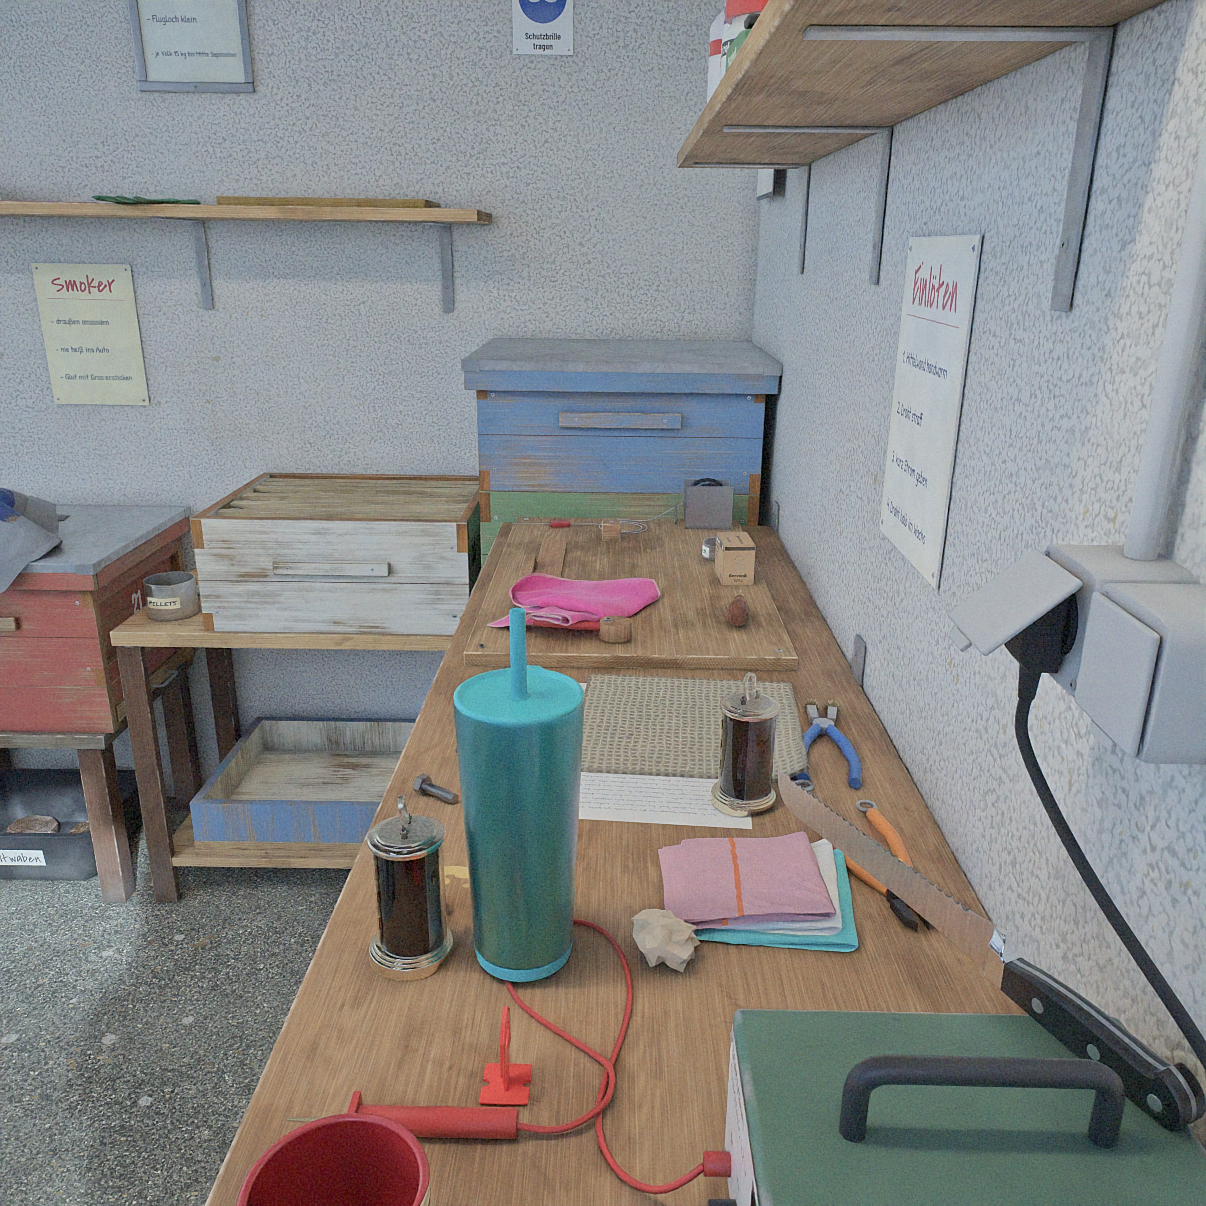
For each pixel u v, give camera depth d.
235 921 2.145
